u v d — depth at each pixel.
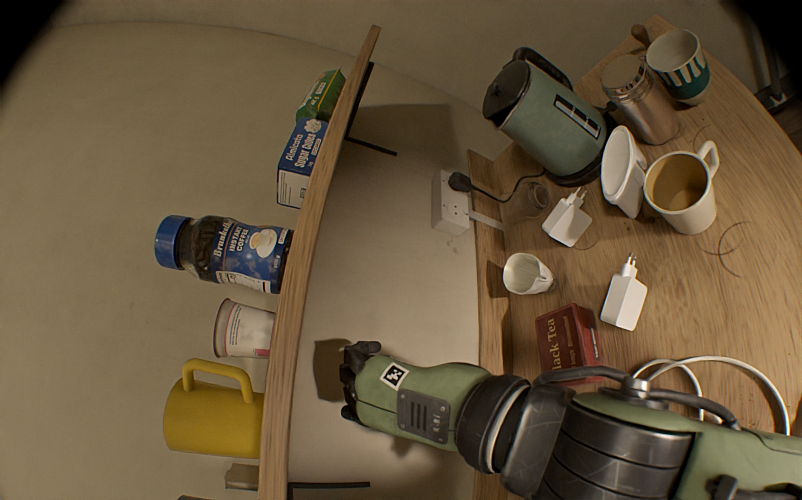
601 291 0.360
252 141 0.419
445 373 0.167
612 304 0.279
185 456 0.268
